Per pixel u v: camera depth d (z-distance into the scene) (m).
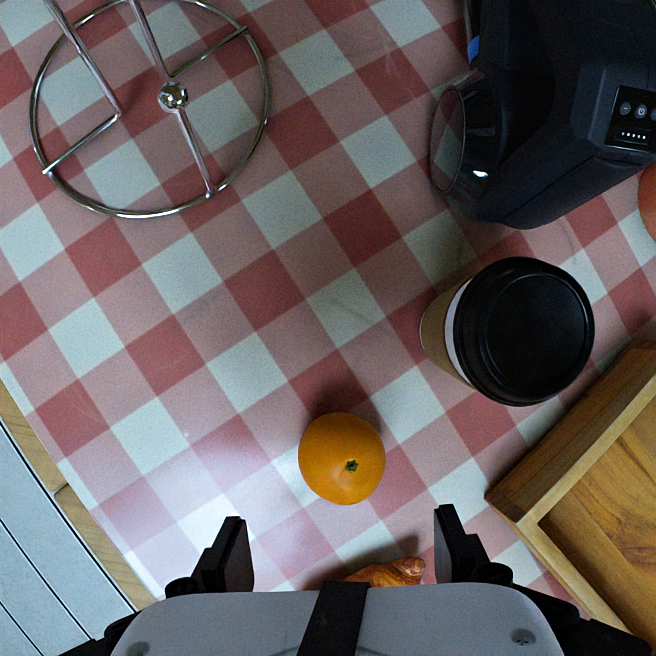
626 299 0.326
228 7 0.297
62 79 0.288
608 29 0.156
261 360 0.304
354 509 0.312
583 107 0.162
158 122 0.295
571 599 0.329
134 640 0.104
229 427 0.303
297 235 0.305
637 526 0.320
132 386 0.297
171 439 0.300
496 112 0.227
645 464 0.319
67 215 0.291
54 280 0.291
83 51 0.211
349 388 0.310
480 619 0.102
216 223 0.300
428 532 0.317
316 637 0.098
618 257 0.325
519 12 0.219
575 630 0.121
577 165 0.183
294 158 0.303
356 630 0.100
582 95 0.160
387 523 0.314
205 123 0.298
